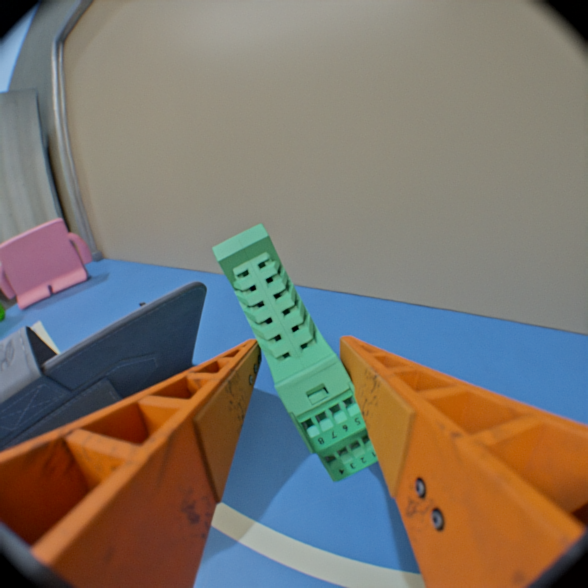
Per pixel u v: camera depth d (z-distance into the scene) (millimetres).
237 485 157
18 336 69
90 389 114
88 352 94
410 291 355
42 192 878
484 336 277
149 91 345
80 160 556
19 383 61
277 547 114
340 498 144
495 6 93
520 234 236
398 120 243
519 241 241
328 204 343
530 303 267
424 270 329
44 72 586
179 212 476
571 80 96
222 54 266
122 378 145
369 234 340
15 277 419
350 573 93
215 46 260
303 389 72
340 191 326
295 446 188
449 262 306
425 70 192
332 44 214
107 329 98
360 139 276
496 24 110
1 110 448
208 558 103
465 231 275
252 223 416
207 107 329
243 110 312
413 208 294
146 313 114
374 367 55
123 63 322
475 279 298
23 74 662
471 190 246
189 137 373
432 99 209
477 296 307
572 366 190
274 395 239
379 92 232
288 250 413
